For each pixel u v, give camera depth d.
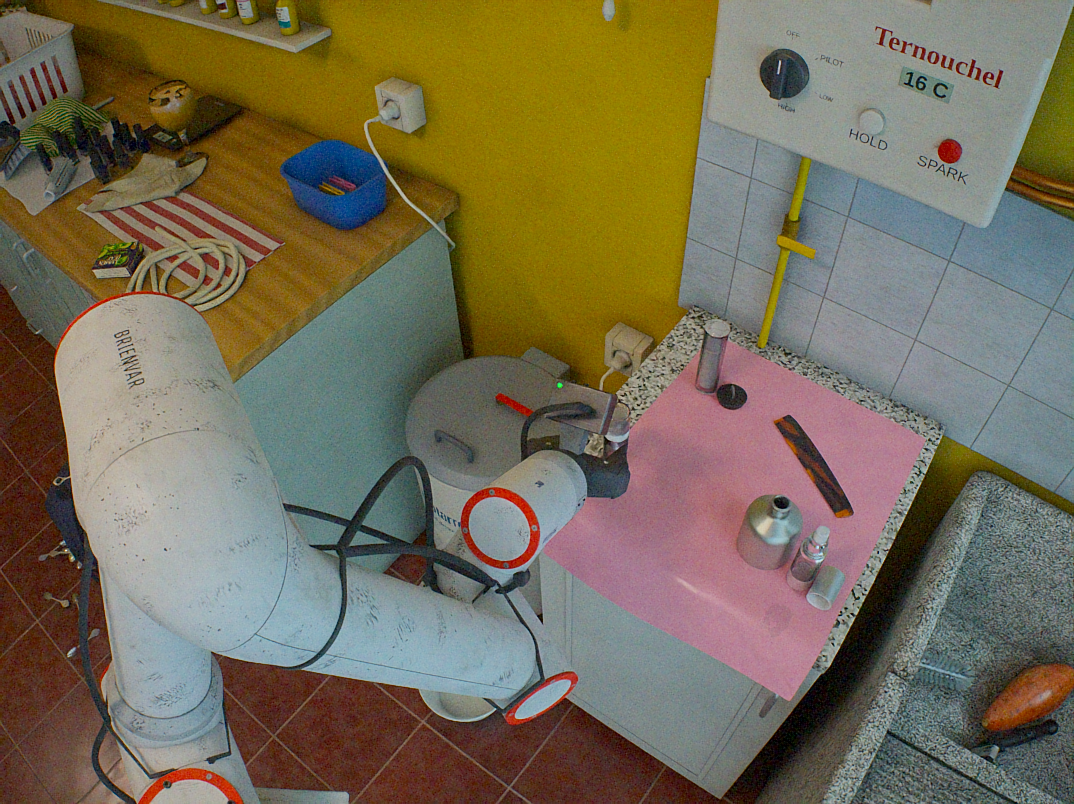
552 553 1.074
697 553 1.003
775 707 1.073
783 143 0.770
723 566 0.989
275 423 1.380
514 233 1.497
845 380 1.195
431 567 0.751
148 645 0.565
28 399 2.395
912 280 1.012
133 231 1.481
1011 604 1.216
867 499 1.050
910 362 1.101
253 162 1.629
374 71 1.429
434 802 1.603
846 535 1.014
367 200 1.426
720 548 1.008
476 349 1.869
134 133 1.759
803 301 1.159
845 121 0.709
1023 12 0.535
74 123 1.741
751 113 0.770
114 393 0.416
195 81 1.875
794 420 1.138
